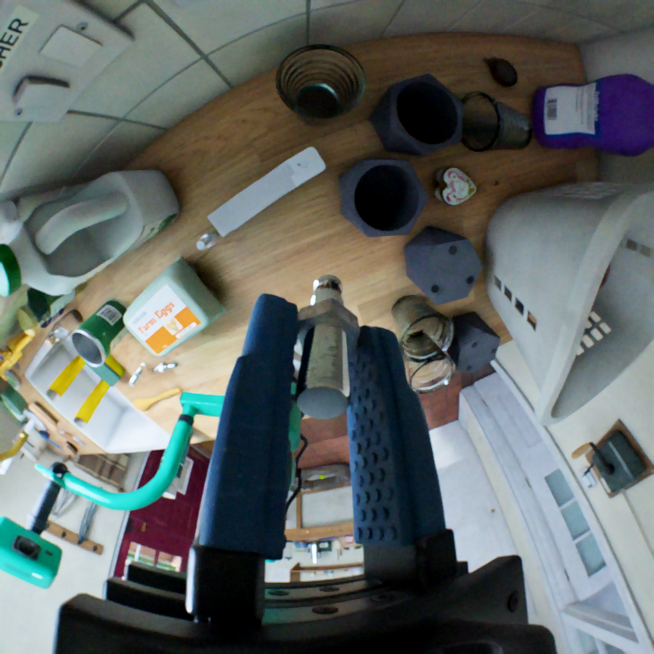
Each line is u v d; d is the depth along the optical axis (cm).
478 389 184.5
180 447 31.1
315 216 31.2
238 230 31.4
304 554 210.2
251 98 21.6
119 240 19.7
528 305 24.0
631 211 7.7
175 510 166.8
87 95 7.5
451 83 20.1
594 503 35.9
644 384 23.4
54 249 12.3
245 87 20.6
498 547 110.4
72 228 12.4
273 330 5.2
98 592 52.9
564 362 16.1
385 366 6.0
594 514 34.0
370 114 23.6
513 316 29.2
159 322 30.7
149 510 140.6
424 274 28.9
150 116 16.4
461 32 14.7
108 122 12.4
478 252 34.6
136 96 11.8
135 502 21.3
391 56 18.6
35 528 10.0
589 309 12.6
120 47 5.3
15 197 9.5
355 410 6.3
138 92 11.5
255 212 25.9
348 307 39.3
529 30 10.1
